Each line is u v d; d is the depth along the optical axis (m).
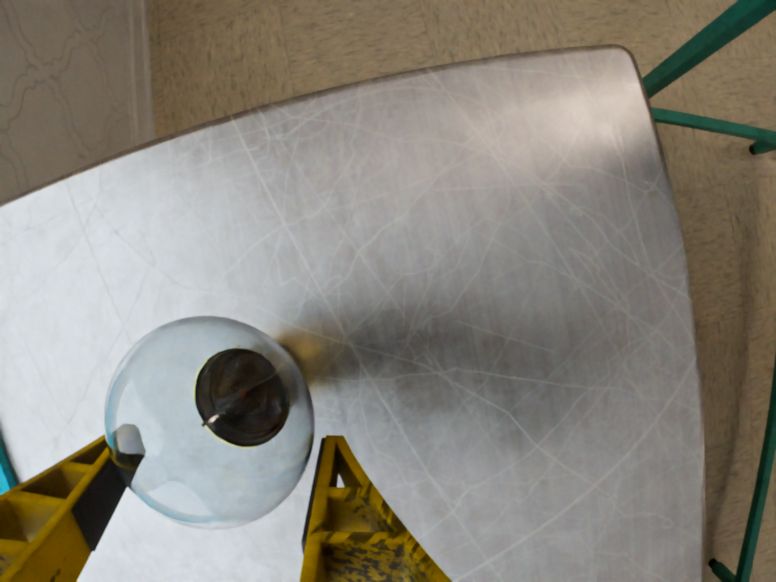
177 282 0.149
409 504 0.149
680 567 0.147
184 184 0.147
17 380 0.152
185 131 0.148
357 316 0.147
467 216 0.145
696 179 0.978
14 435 0.153
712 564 0.988
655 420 0.145
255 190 0.147
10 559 0.064
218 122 0.147
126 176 0.148
